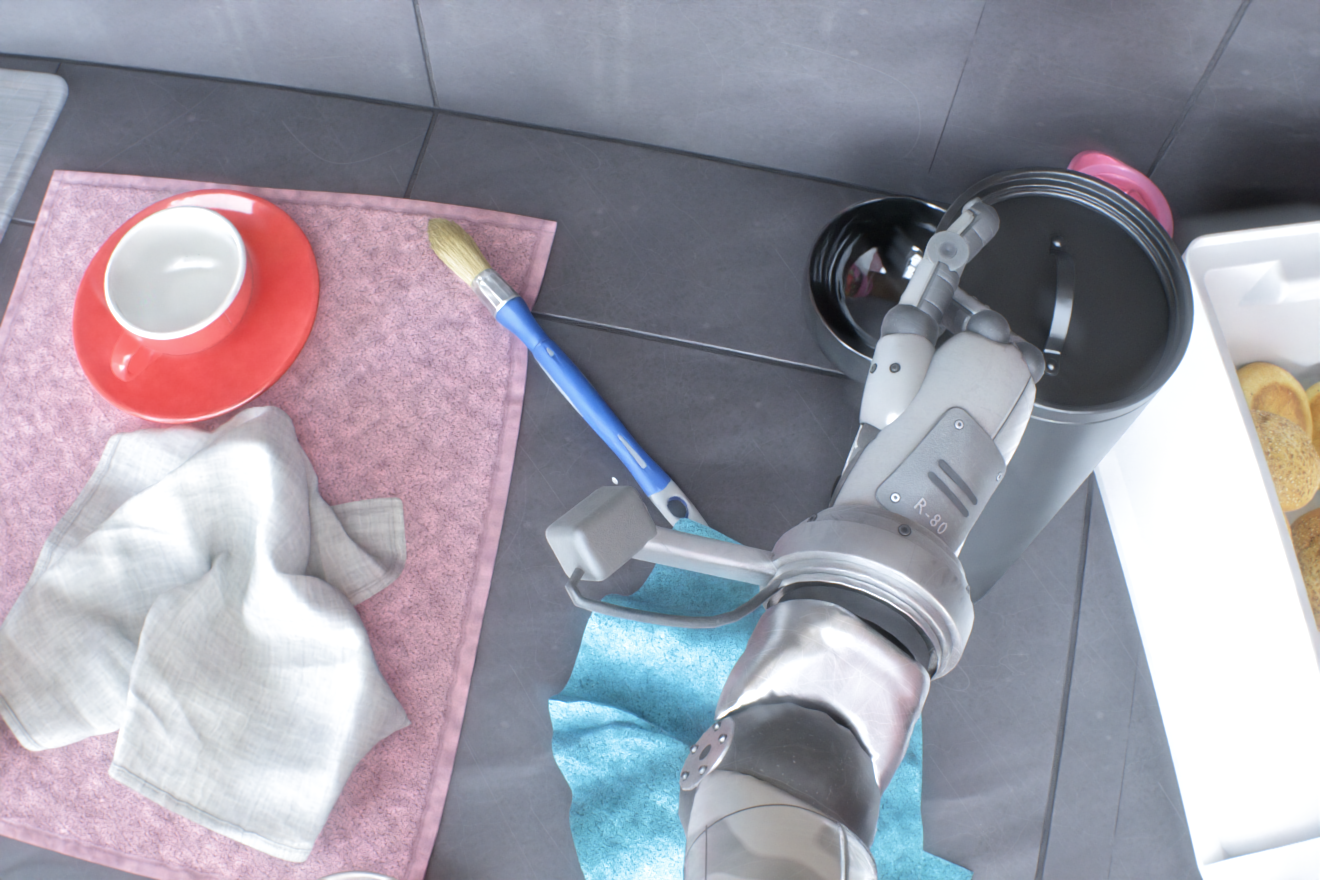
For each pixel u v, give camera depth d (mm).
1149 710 766
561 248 865
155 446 787
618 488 395
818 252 806
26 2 854
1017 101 765
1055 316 521
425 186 880
